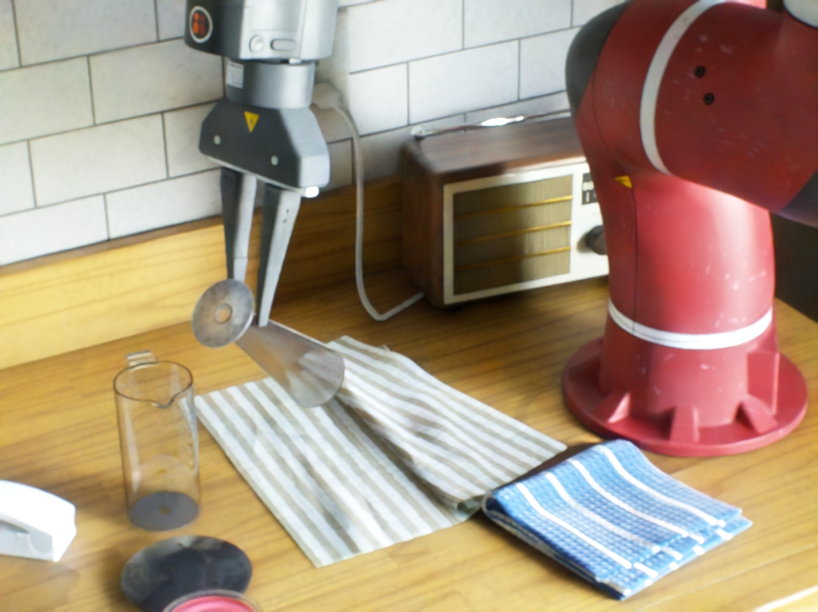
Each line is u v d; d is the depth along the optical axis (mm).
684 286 1453
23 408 1561
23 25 1527
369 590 1330
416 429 1514
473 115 1794
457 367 1615
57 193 1607
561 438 1510
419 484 1449
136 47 1587
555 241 1697
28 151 1578
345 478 1458
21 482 1460
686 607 1308
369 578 1343
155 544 1367
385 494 1437
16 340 1617
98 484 1456
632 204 1431
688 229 1434
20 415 1551
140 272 1651
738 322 1472
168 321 1687
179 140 1645
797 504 1421
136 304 1663
